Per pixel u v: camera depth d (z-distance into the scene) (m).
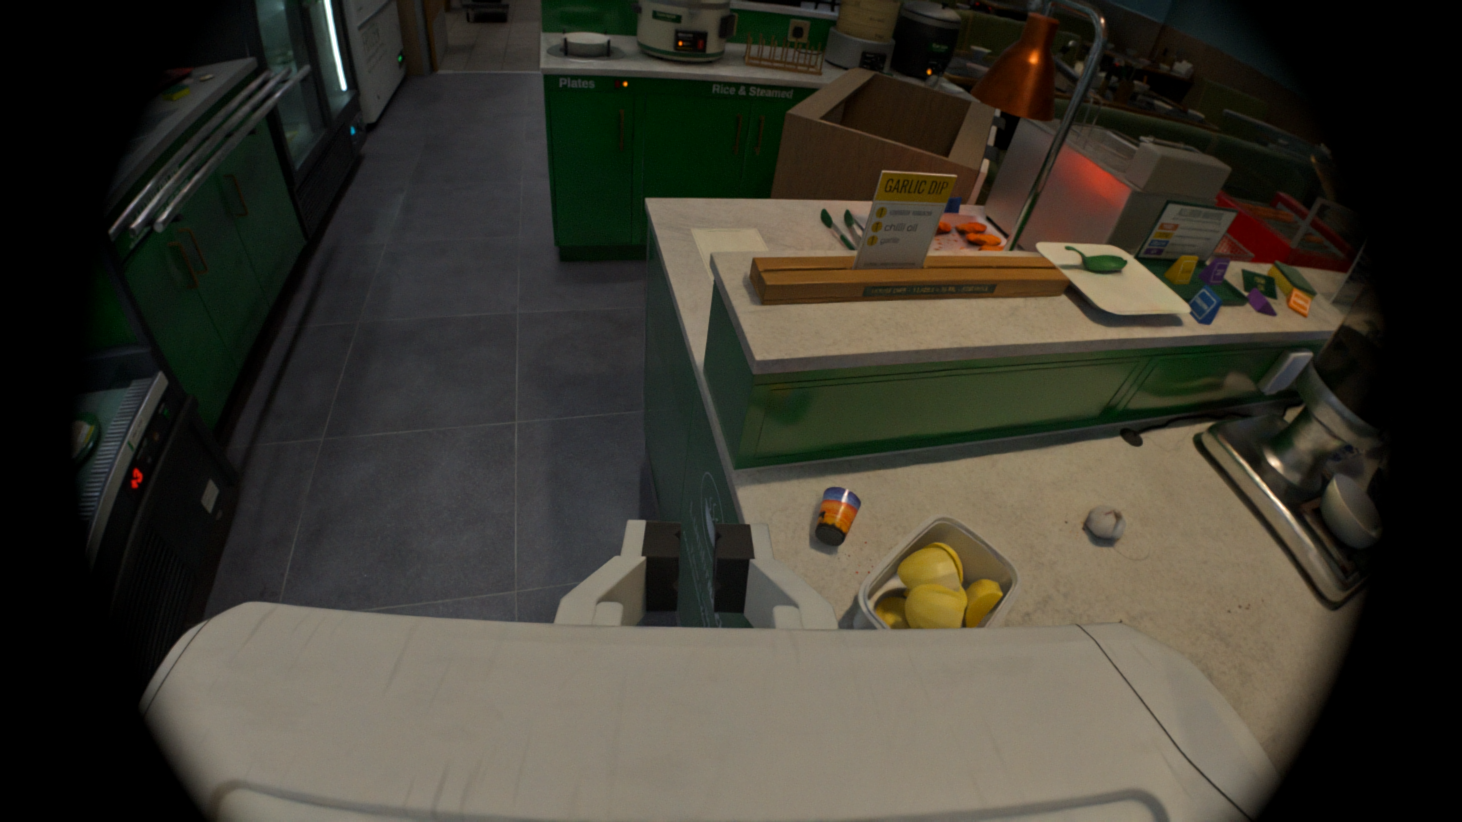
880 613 0.628
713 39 2.105
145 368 1.127
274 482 1.554
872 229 0.676
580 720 0.088
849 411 0.726
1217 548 0.765
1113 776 0.082
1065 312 0.770
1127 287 0.847
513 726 0.086
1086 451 0.875
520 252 2.551
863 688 0.097
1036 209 1.274
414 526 1.532
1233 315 0.861
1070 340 0.722
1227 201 1.473
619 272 2.536
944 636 0.110
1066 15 6.354
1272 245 1.362
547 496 1.662
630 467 1.777
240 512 1.469
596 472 1.746
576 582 1.487
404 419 1.790
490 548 1.520
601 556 1.550
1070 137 1.259
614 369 2.084
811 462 0.781
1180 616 0.676
